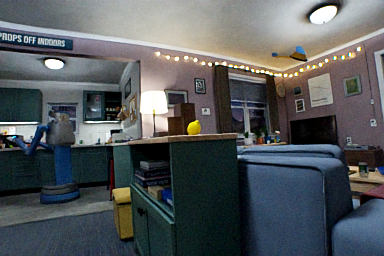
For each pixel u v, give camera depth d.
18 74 3.583
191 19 2.370
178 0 2.000
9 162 3.279
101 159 4.049
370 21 2.428
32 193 3.411
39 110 3.871
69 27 2.296
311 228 0.591
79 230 1.841
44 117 4.076
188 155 0.781
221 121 3.291
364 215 0.537
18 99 3.618
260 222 0.792
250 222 0.847
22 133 3.848
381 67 2.656
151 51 2.930
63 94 4.292
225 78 3.413
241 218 0.904
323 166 0.575
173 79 3.058
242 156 0.985
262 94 3.986
